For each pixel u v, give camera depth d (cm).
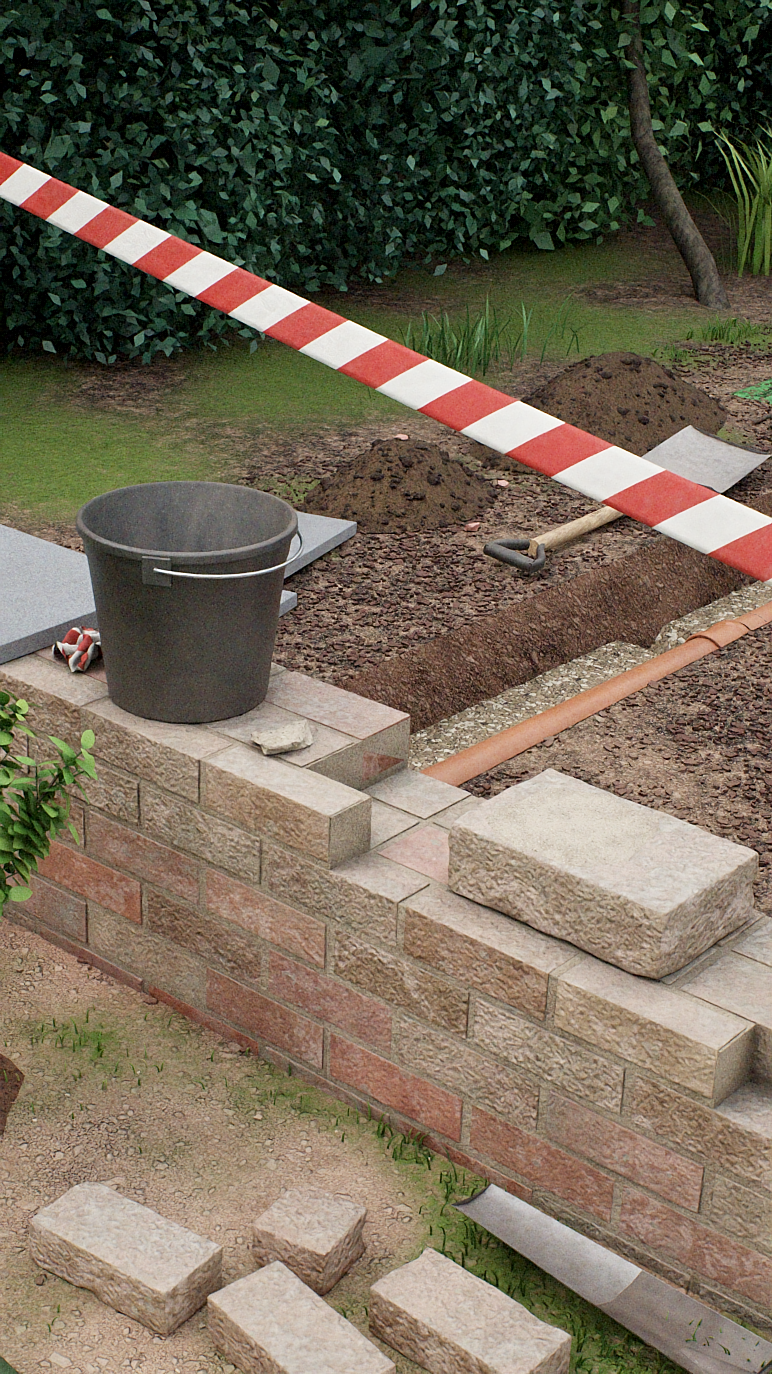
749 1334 231.9
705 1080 230.1
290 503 494.7
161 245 318.4
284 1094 274.3
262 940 274.6
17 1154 260.8
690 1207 237.3
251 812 267.9
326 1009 270.0
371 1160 262.0
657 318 676.9
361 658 409.2
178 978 289.4
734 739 381.8
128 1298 232.6
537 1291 240.6
